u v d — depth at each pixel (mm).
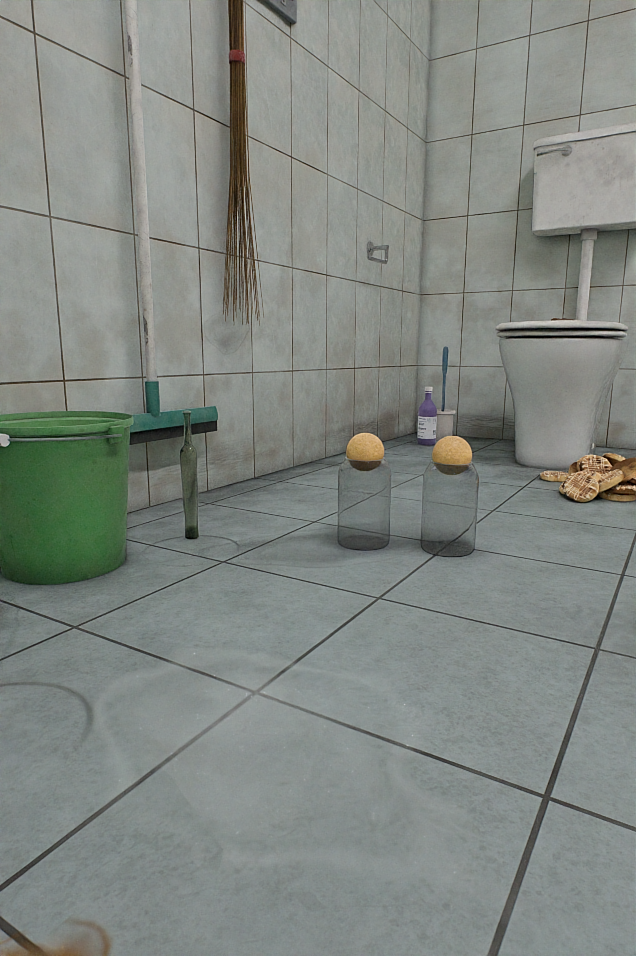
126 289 1291
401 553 1104
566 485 1512
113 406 1297
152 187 1319
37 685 664
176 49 1332
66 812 481
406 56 2260
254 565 1038
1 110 1028
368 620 828
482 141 2383
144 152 1218
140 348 1342
